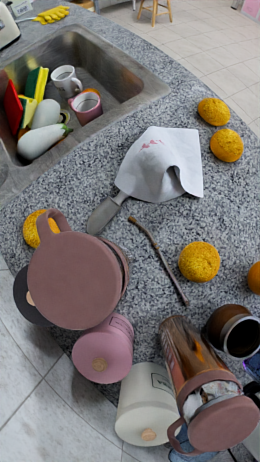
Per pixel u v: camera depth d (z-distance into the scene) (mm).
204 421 96
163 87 418
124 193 359
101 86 618
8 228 372
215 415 96
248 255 360
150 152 321
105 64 500
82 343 240
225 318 280
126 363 235
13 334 252
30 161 551
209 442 91
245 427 92
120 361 234
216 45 1570
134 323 344
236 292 350
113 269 114
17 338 254
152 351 335
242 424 93
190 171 382
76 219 374
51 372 261
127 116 407
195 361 174
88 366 232
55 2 533
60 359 309
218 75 1485
